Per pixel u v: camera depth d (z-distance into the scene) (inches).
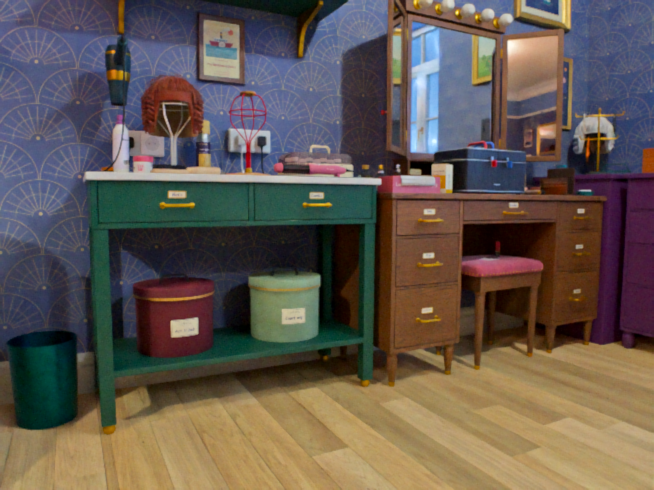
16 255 67.18
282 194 66.61
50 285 69.43
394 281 73.62
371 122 91.09
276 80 82.20
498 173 81.91
